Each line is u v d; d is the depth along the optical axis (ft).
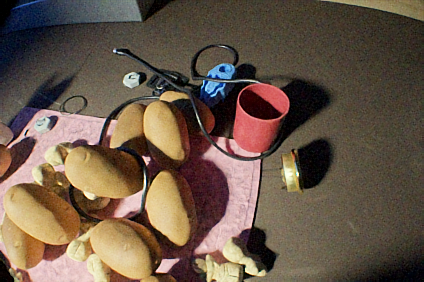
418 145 1.336
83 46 1.842
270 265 1.025
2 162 1.144
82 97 1.535
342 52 1.770
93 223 1.053
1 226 0.984
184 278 0.987
